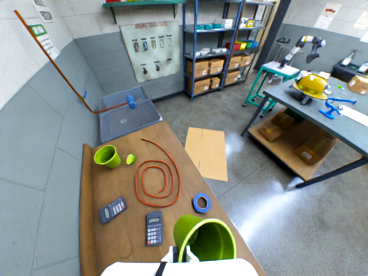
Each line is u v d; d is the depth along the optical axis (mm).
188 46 2061
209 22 1929
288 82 1372
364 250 849
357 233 941
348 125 853
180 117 2214
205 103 2505
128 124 1085
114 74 1795
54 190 378
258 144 1750
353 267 790
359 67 1945
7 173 260
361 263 797
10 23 414
